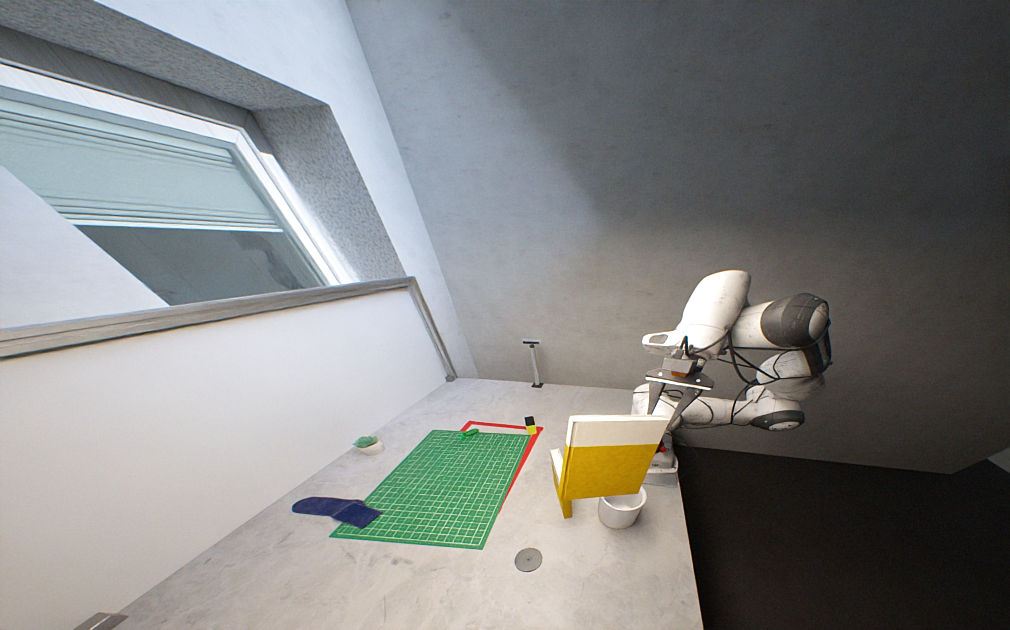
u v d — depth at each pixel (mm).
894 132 906
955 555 1550
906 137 910
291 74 795
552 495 891
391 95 1033
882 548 1582
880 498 1897
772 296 1347
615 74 909
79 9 536
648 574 680
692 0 786
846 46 802
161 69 721
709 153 1012
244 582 656
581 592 643
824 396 1743
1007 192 965
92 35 604
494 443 1116
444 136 1097
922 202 1018
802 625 1256
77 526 537
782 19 786
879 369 1544
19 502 479
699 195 1106
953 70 803
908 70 815
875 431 1894
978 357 1407
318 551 723
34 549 499
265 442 810
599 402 1420
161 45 633
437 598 630
